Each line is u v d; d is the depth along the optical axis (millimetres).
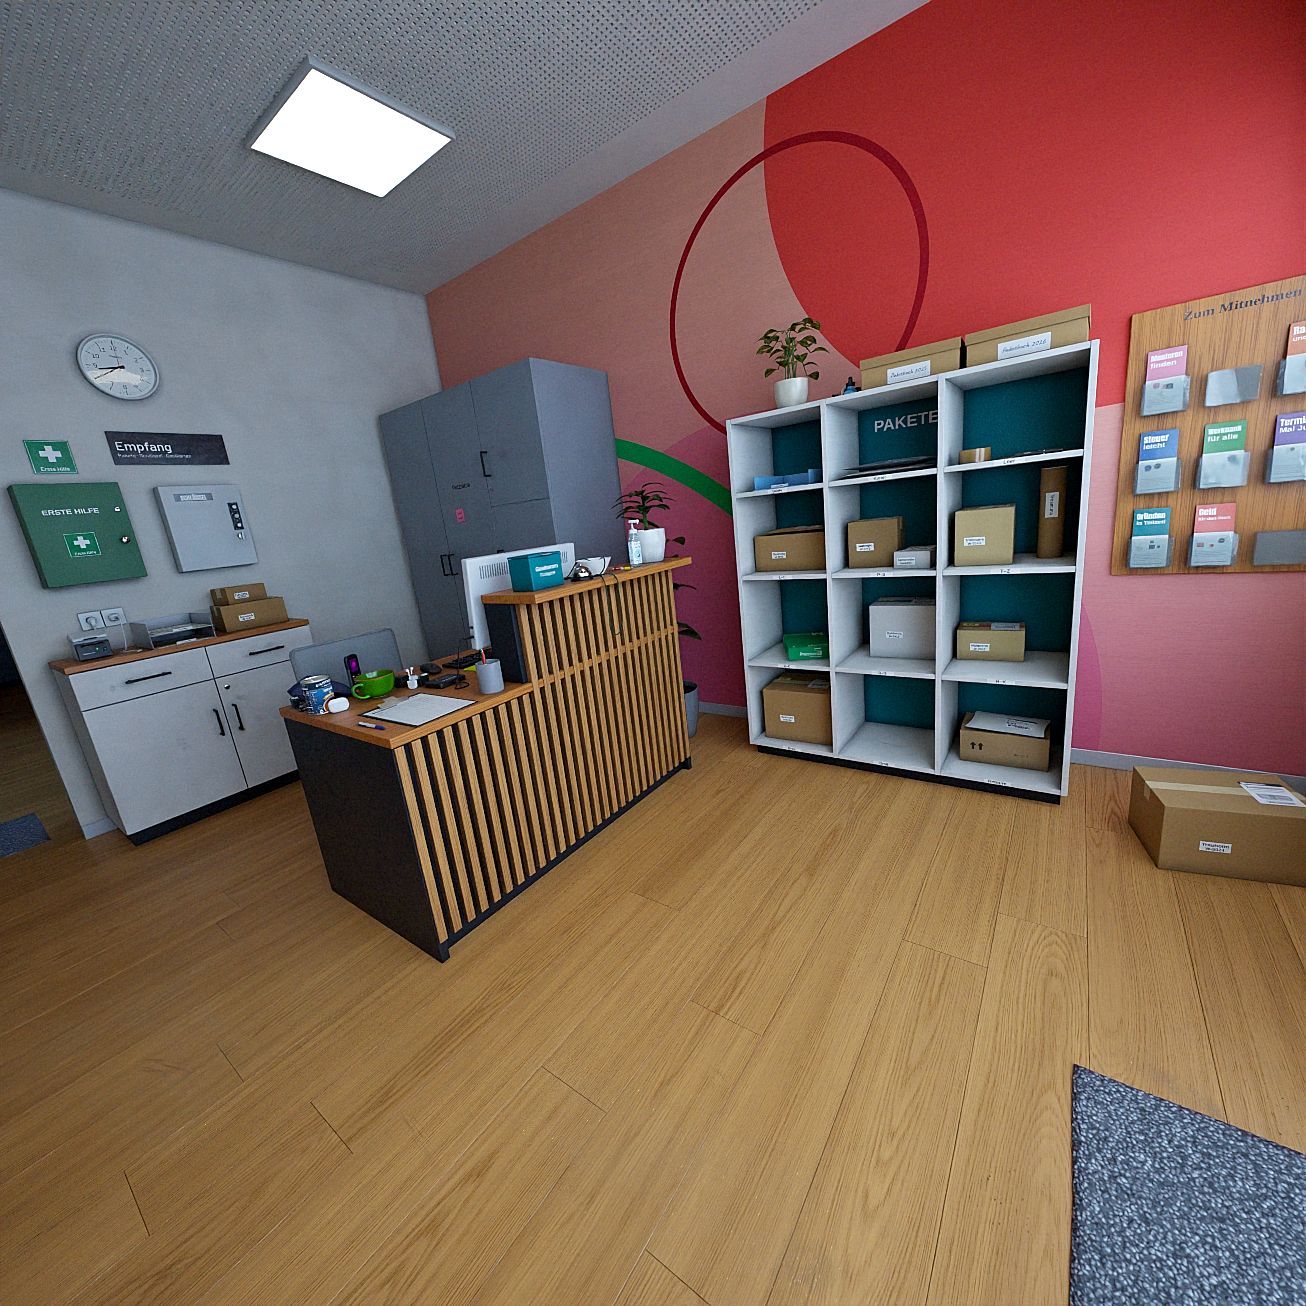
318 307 3539
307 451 3532
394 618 4045
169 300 2965
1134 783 1945
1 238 2498
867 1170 1074
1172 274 1910
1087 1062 1221
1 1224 1156
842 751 2631
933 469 2087
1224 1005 1310
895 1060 1273
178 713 2750
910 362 2122
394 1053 1438
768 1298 919
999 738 2313
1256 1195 970
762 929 1708
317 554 3611
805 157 2460
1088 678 2337
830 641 2488
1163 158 1856
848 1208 1021
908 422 2474
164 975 1811
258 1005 1645
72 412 2702
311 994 1662
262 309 3300
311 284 3500
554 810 2063
